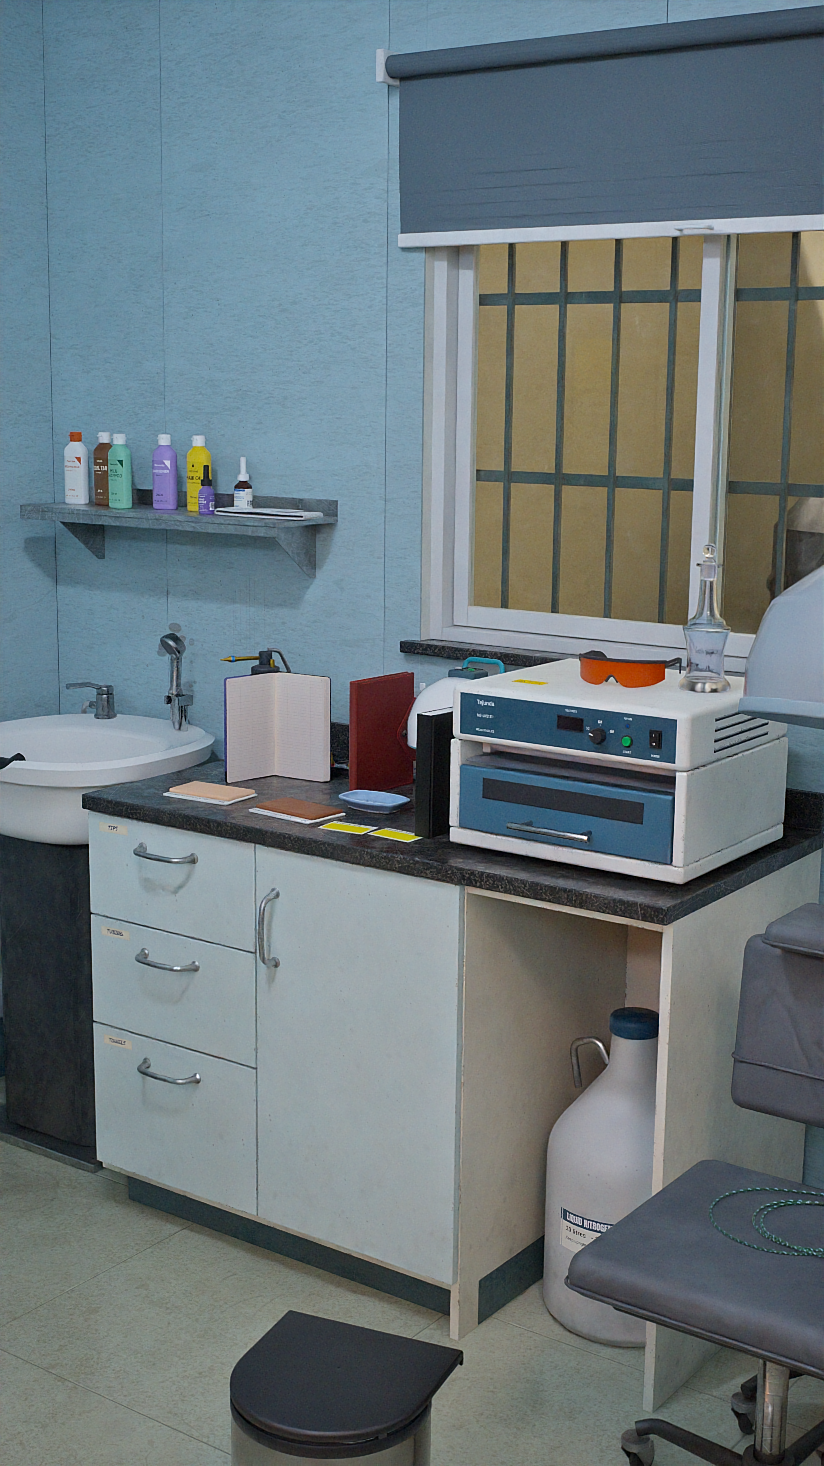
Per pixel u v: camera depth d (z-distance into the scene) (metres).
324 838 3.126
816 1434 2.674
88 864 3.751
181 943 3.362
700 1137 2.944
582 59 3.244
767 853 3.056
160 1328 3.172
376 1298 3.286
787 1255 2.424
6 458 4.099
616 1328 3.105
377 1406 2.312
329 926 3.144
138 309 3.990
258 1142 3.324
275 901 3.209
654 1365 2.909
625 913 2.777
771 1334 2.257
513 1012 3.158
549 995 3.255
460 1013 3.020
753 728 2.951
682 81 3.139
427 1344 2.463
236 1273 3.373
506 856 3.019
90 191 4.020
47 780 3.601
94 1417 2.896
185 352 3.929
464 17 3.400
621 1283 2.379
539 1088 3.267
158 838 3.356
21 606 4.191
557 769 3.290
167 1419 2.893
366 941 3.101
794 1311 2.276
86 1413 2.907
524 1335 3.163
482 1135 3.123
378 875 3.063
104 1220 3.581
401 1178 3.136
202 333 3.893
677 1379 2.990
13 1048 3.952
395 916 3.055
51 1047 3.878
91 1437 2.840
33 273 4.096
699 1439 2.649
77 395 4.139
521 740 2.941
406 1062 3.090
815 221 3.039
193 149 3.830
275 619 3.895
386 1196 3.162
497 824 2.990
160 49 3.842
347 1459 2.261
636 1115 3.092
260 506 3.867
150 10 3.841
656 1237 2.472
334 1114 3.204
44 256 4.117
